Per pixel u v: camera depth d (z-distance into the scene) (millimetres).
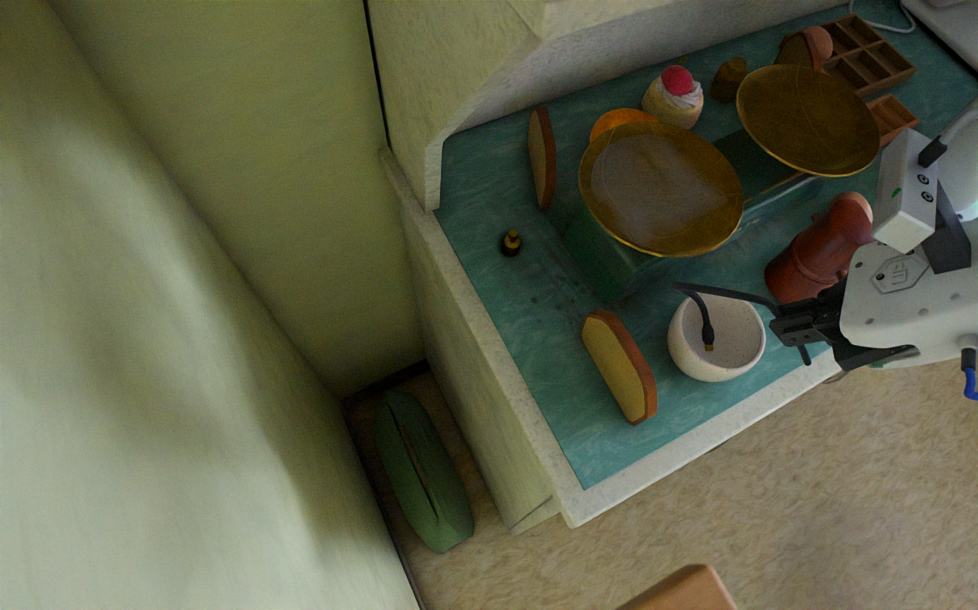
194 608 249
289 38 508
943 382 1489
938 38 831
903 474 1371
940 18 821
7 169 242
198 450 340
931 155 310
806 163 543
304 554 475
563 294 598
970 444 1409
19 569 155
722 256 626
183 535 271
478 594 1230
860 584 1251
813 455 1390
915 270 362
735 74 707
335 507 718
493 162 678
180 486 292
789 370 566
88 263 292
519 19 246
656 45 737
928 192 308
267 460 490
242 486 393
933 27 820
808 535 1301
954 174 618
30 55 317
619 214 506
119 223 365
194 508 297
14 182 245
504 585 1240
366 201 767
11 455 173
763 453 1390
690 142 547
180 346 388
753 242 637
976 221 350
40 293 231
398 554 1191
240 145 585
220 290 591
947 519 1320
